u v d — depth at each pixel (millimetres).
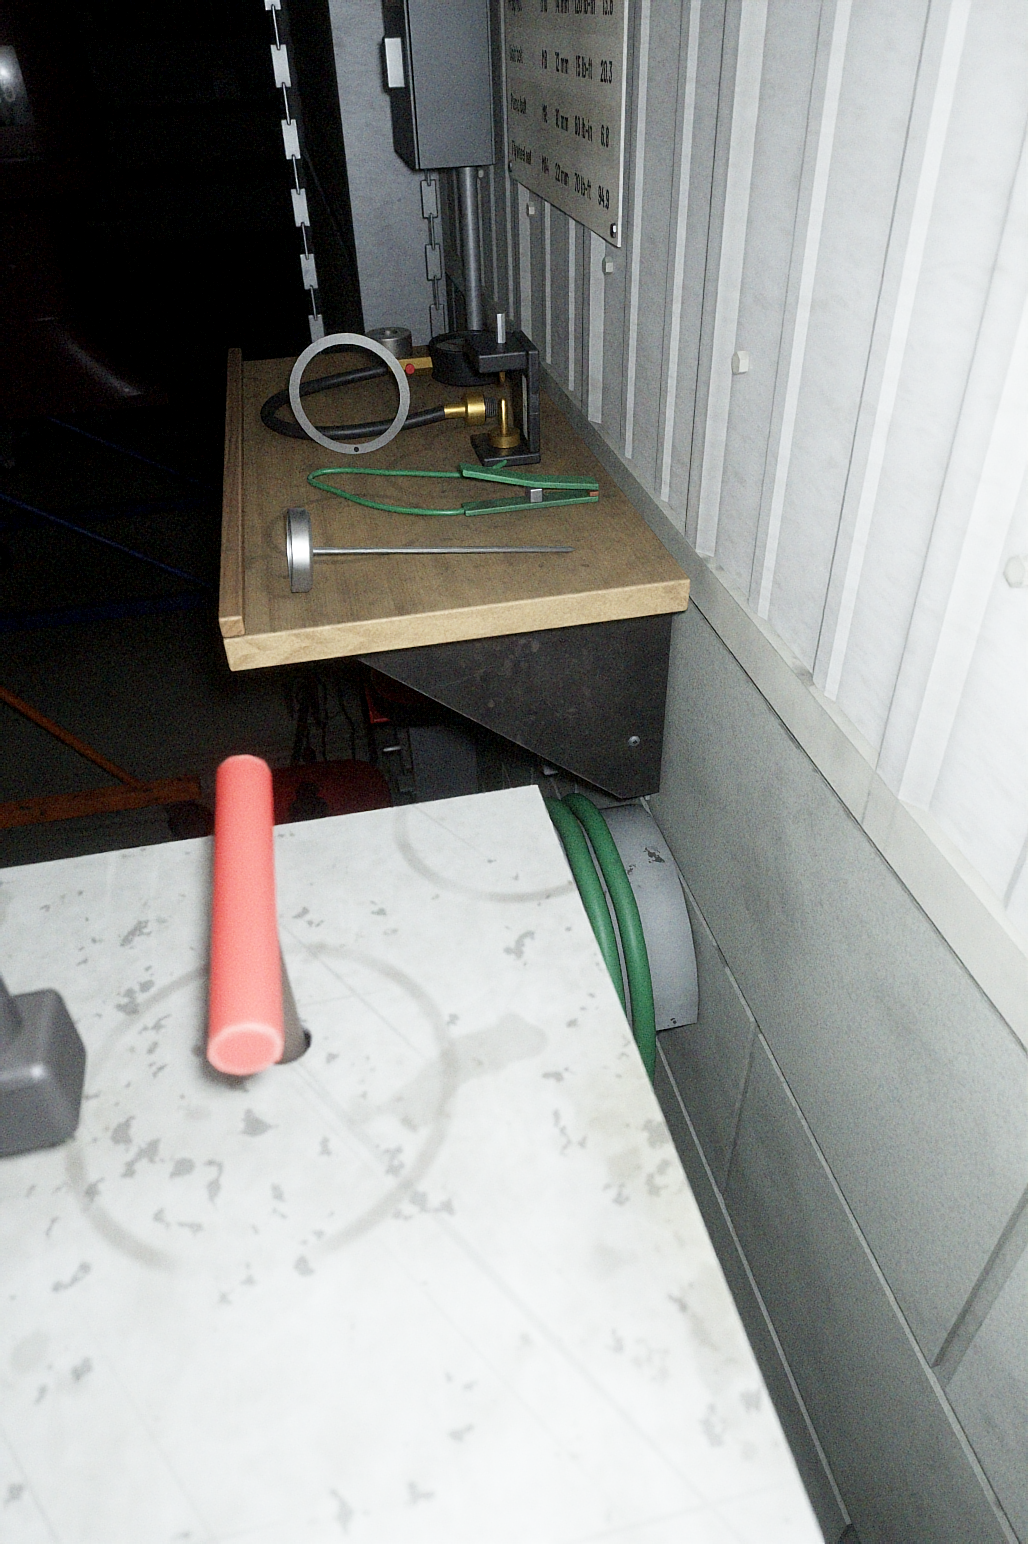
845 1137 499
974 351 325
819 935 493
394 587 553
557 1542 200
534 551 574
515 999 309
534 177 789
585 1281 241
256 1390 224
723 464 538
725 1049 666
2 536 3620
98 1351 231
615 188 608
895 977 425
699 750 625
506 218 939
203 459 4164
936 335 343
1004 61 291
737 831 582
